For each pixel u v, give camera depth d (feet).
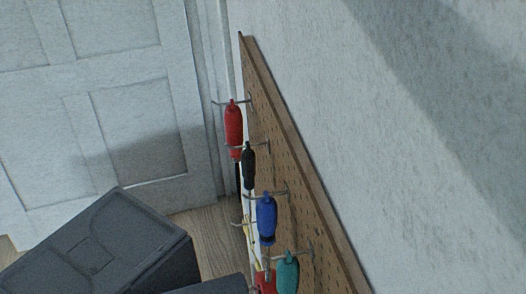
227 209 9.122
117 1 6.562
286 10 2.174
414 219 1.409
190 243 6.303
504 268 1.046
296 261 2.332
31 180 7.784
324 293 2.288
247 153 2.764
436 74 1.132
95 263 5.956
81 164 7.883
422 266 1.427
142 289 5.928
